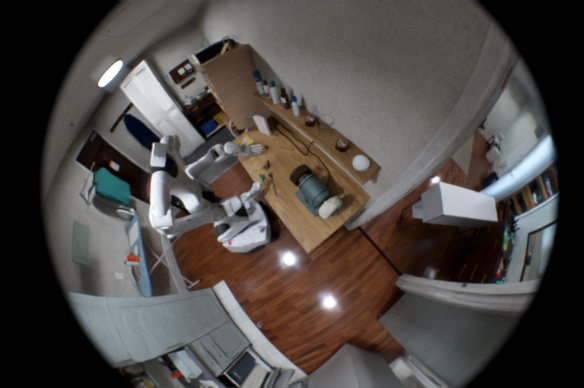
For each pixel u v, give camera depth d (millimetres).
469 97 130
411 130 360
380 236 1565
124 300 312
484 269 532
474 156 1745
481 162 1654
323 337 1138
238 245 1356
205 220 704
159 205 400
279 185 1005
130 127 1291
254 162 1111
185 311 816
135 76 758
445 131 245
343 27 261
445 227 1418
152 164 407
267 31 480
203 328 812
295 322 1265
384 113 411
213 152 787
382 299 1244
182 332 583
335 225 854
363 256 1504
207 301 1192
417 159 389
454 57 104
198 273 1591
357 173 602
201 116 2221
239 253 1679
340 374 596
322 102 646
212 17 610
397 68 256
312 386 598
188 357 408
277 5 295
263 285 1493
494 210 655
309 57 473
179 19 505
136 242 945
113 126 997
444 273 1161
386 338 979
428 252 1352
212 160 791
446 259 1234
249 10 386
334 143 678
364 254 1512
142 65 734
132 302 372
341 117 616
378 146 542
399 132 408
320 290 1410
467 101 141
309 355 1027
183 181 613
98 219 580
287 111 817
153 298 599
